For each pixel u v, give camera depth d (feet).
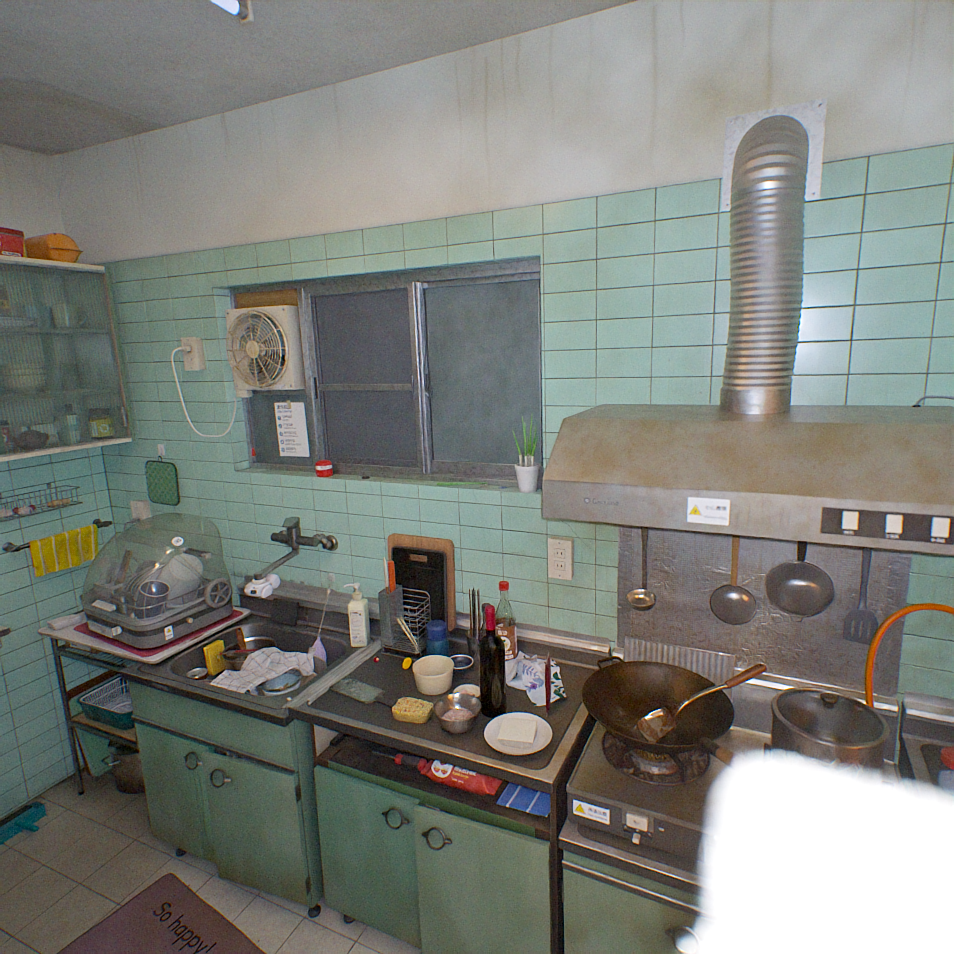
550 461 4.424
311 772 6.194
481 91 5.622
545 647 6.440
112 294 8.121
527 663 5.992
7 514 7.778
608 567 6.002
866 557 4.942
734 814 0.494
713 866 0.475
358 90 6.145
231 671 6.829
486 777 5.415
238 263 7.241
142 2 4.770
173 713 6.617
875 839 0.451
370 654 6.696
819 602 5.241
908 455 3.613
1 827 7.995
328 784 5.931
